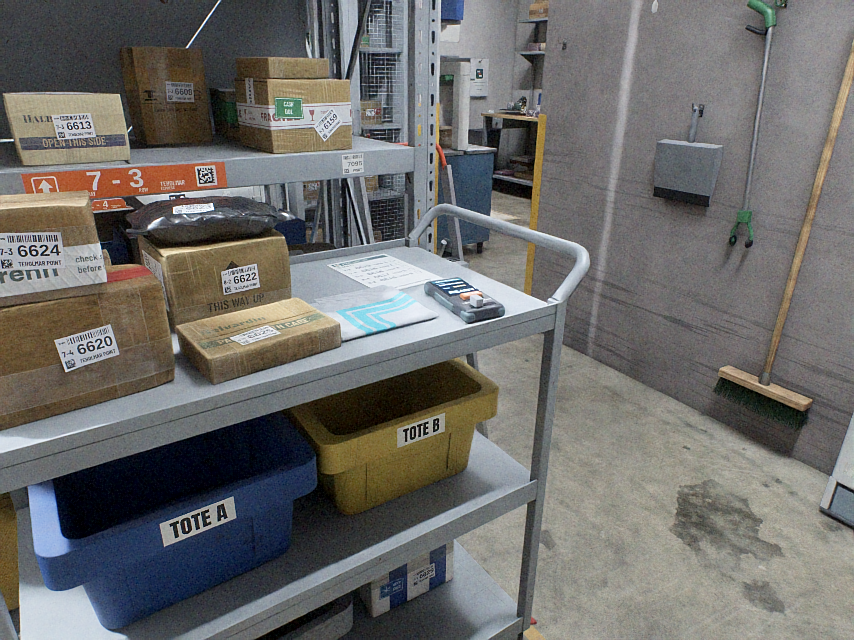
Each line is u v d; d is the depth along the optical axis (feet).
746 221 6.738
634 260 8.302
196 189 3.635
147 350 2.391
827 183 6.106
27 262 2.045
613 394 8.326
